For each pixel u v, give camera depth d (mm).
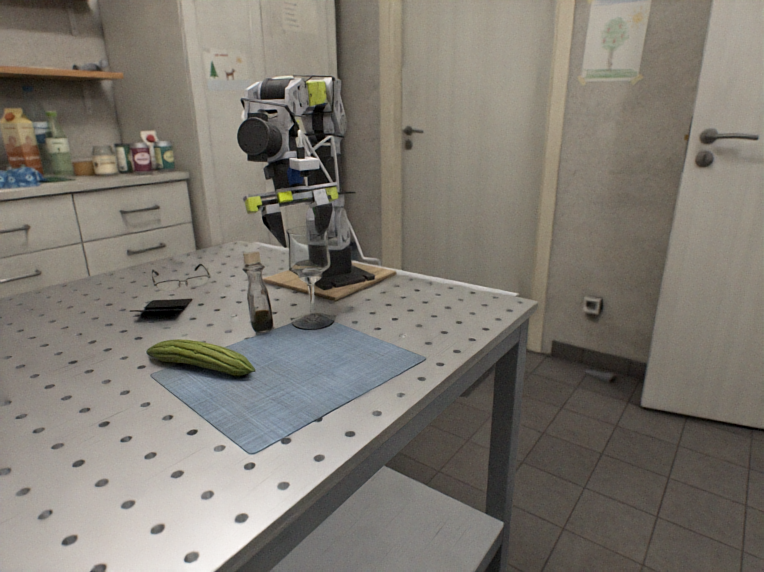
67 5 1954
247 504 471
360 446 552
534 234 2354
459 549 1034
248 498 479
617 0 1840
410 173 2682
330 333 839
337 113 987
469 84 2352
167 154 1876
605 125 1977
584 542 1334
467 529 1083
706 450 1690
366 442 559
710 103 1550
